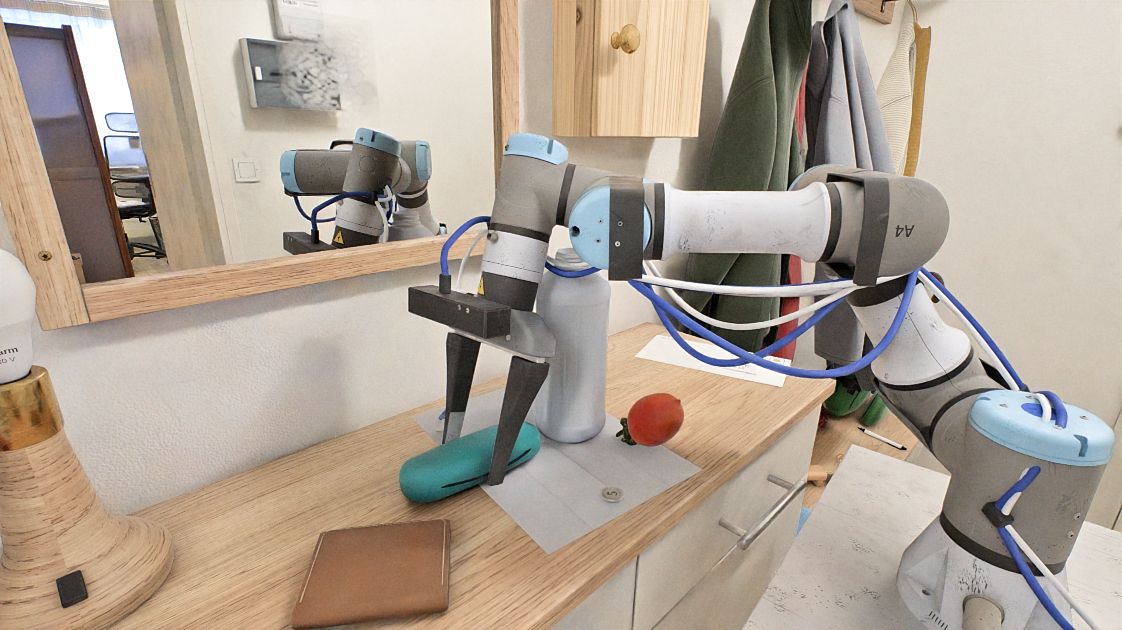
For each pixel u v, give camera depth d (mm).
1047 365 1602
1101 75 1395
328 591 411
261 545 479
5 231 422
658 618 601
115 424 503
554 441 646
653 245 424
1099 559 569
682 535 592
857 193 406
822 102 1242
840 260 425
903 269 411
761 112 922
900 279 502
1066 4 1411
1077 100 1436
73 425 481
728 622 780
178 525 501
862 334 1223
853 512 632
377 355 677
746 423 695
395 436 650
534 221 523
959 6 1561
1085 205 1470
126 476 519
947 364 515
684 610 650
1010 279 1618
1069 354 1562
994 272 1641
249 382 577
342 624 397
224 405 565
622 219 400
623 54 728
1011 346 1653
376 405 694
